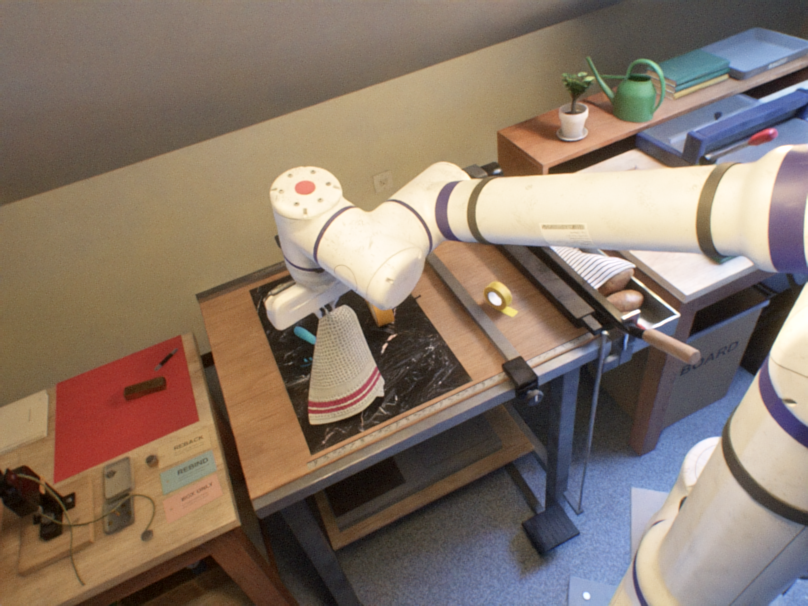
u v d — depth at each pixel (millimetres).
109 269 2159
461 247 1549
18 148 1357
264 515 1105
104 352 2366
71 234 2025
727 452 506
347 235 761
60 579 1147
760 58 2059
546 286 1327
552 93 2510
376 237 757
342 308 1084
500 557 1831
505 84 2384
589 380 2265
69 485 1281
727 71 1958
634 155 1851
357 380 1148
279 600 1551
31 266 2036
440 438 1822
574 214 630
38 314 2153
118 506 1240
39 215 1945
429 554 1869
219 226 2237
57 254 2047
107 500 1260
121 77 1149
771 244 489
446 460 1765
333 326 1063
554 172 2197
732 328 1803
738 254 539
